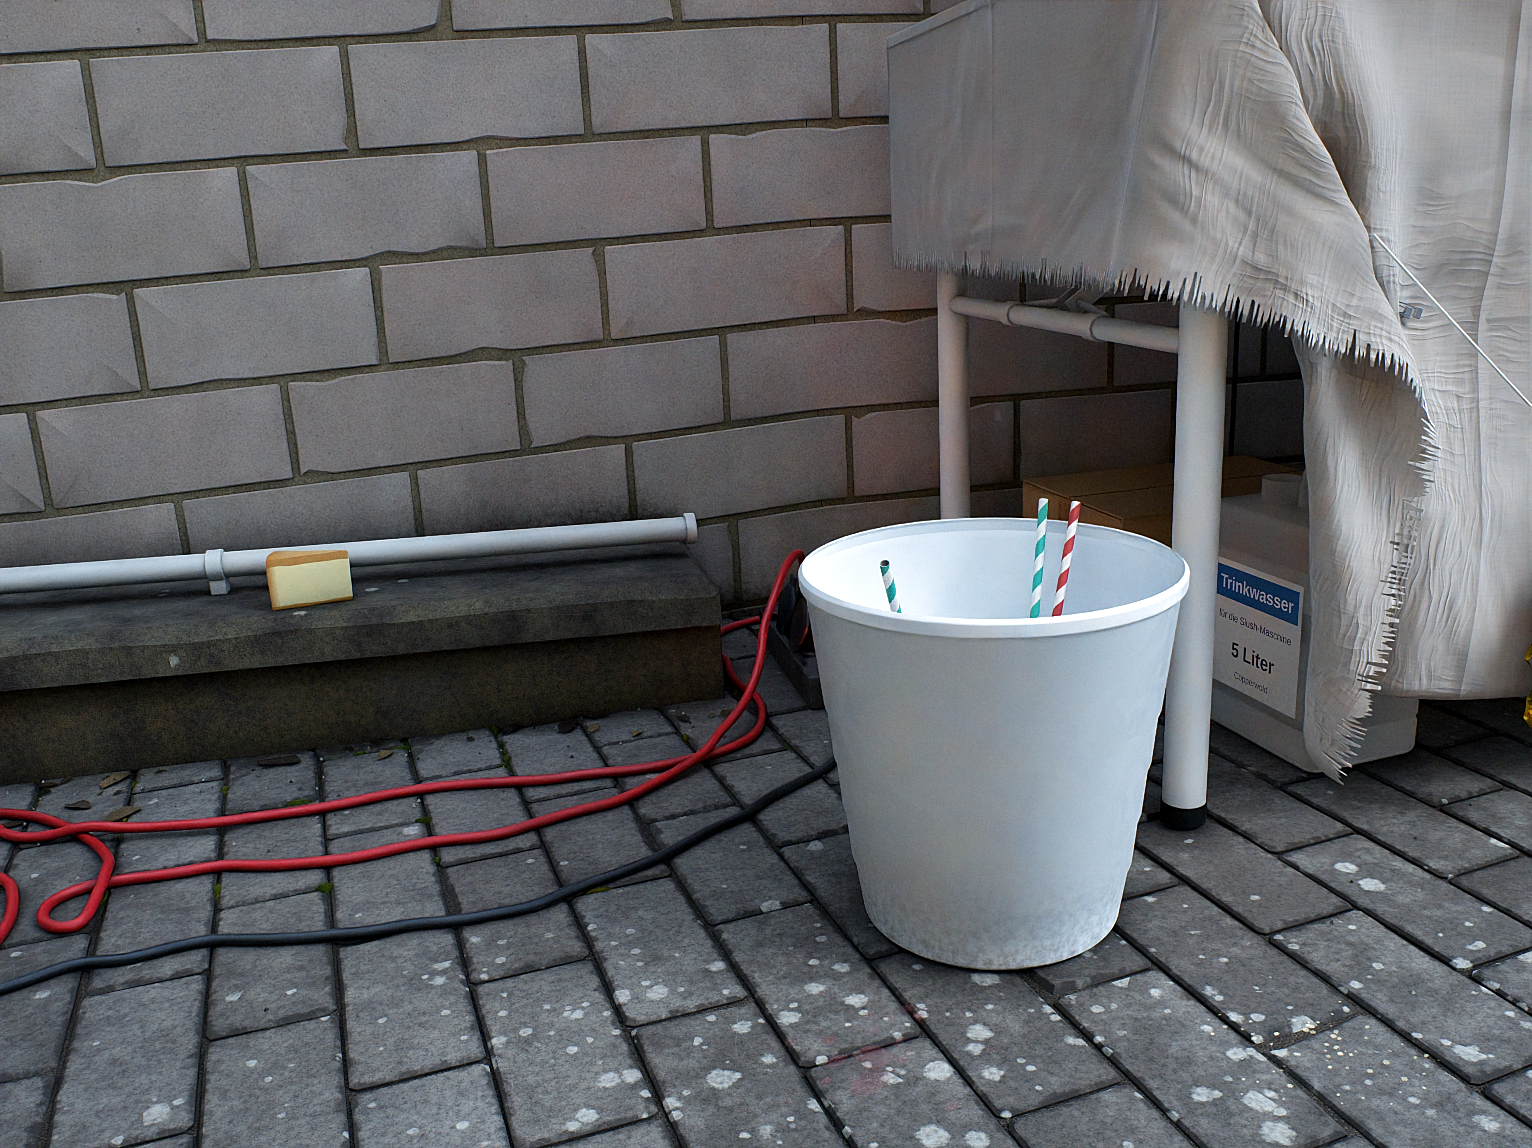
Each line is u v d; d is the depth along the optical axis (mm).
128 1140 791
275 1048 879
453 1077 842
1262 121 897
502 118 1556
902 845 912
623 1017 902
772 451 1737
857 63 1631
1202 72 892
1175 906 1005
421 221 1567
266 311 1553
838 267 1693
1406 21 929
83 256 1493
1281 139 901
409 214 1562
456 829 1194
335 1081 842
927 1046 851
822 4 1603
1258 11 884
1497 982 882
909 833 904
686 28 1578
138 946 1015
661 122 1598
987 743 848
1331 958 924
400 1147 778
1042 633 812
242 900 1082
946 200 1394
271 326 1559
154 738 1361
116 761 1358
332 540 1641
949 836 887
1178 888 1031
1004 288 1749
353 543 1446
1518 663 1089
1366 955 924
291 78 1494
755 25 1595
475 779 1277
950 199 1382
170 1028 906
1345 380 969
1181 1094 792
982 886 896
